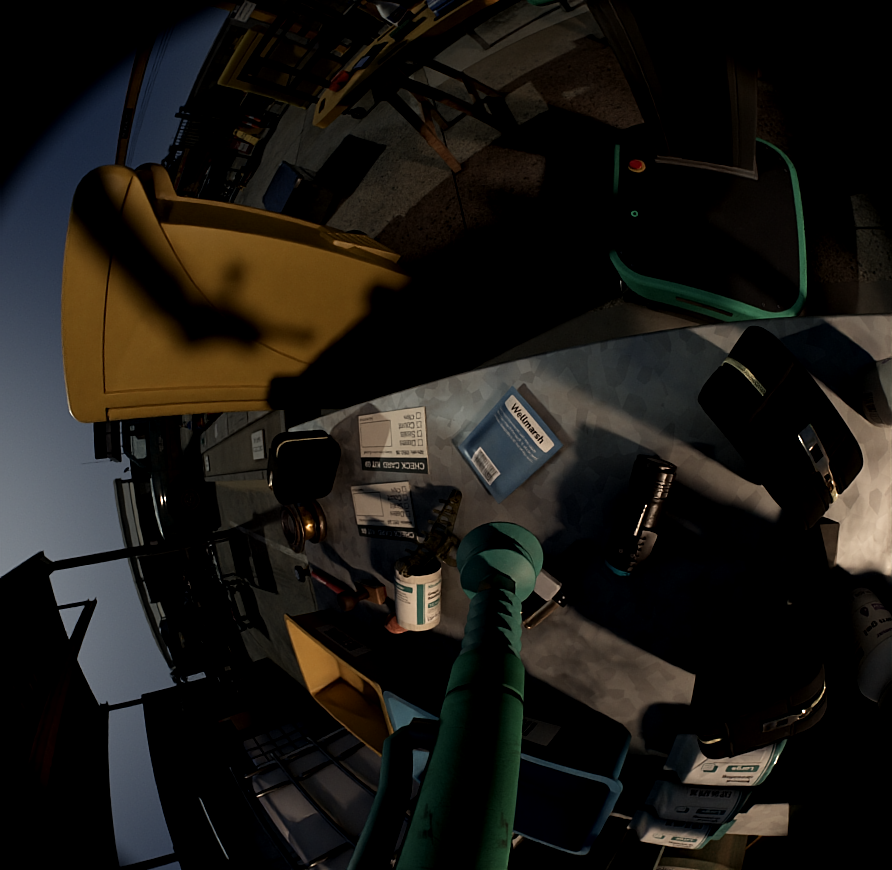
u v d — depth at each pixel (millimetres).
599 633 257
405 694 355
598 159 692
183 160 2830
